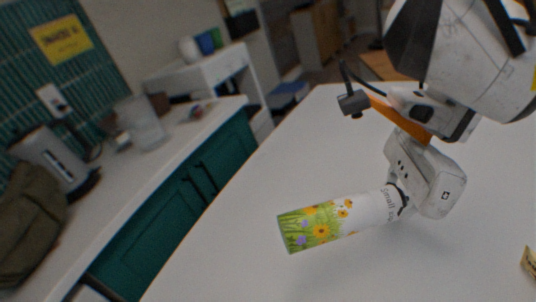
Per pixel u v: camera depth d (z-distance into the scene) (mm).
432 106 339
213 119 899
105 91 952
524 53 229
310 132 925
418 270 530
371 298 503
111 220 597
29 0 614
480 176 688
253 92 1409
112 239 631
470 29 217
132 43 1012
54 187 583
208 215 703
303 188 726
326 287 526
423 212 387
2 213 455
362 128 902
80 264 527
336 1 4071
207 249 623
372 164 762
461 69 241
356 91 341
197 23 1324
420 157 409
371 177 725
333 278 538
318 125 953
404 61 246
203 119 916
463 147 777
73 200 679
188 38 1107
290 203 693
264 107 1471
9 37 594
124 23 952
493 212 606
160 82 1068
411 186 417
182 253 625
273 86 2150
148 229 744
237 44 1180
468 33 219
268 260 582
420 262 541
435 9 207
